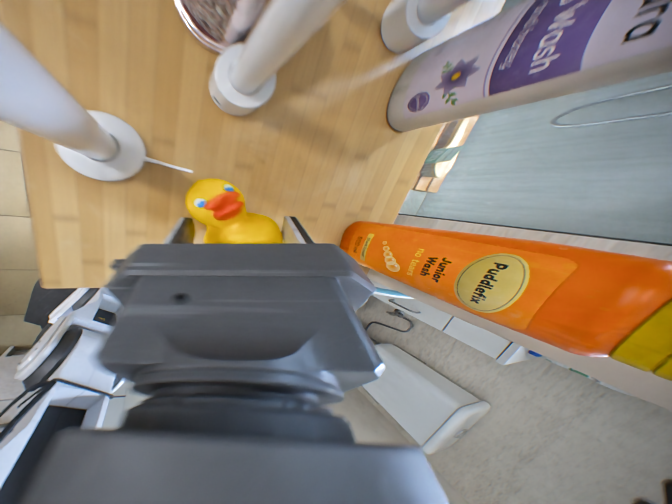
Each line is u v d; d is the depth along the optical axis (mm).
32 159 165
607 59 114
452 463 972
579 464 690
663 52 104
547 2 130
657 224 604
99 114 153
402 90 204
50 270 203
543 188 788
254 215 167
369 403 1333
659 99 613
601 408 663
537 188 801
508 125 879
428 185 667
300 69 187
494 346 693
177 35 157
